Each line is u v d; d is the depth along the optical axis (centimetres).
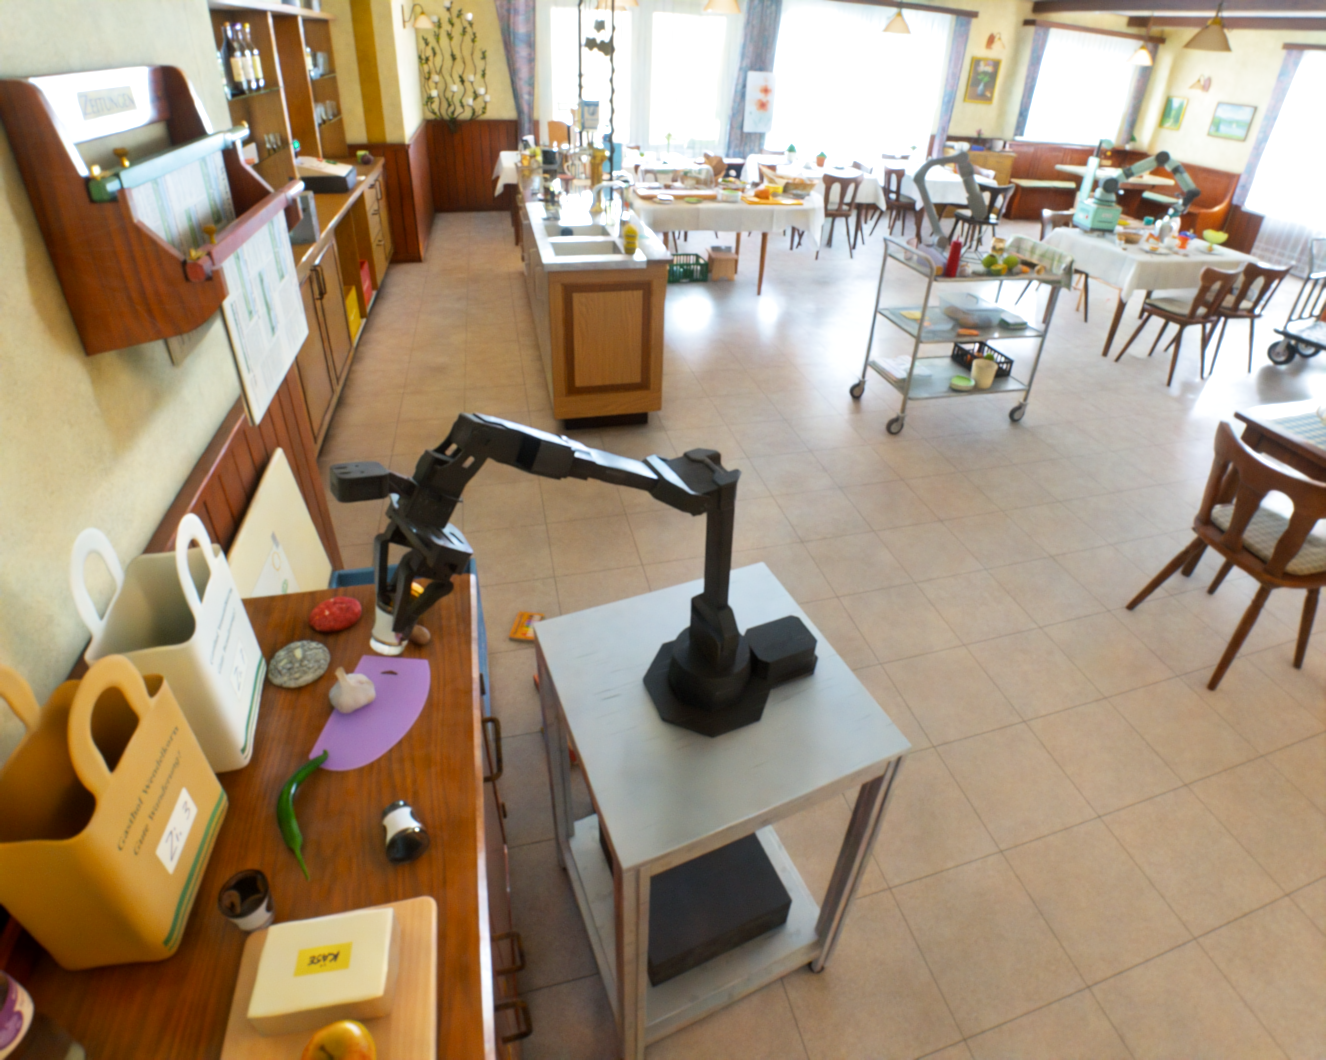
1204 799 183.7
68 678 85.4
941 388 367.9
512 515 284.6
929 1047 132.2
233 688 86.9
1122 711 210.6
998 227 860.1
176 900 68.7
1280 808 181.3
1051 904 158.3
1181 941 150.7
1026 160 923.0
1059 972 145.0
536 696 206.2
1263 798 184.0
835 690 114.5
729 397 391.5
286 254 139.0
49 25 91.5
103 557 79.7
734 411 376.9
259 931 68.8
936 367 392.8
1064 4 779.8
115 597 81.1
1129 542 290.2
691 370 420.7
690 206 488.7
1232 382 457.8
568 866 149.3
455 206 757.9
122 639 81.2
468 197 757.6
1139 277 445.2
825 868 164.9
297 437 195.5
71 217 88.3
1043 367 458.9
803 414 378.4
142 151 117.9
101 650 75.9
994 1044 132.8
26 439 82.7
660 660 117.2
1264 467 196.6
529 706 202.8
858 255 686.5
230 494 143.2
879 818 114.4
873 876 163.5
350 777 87.3
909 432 367.1
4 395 79.3
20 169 83.9
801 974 143.7
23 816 62.0
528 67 697.3
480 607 203.5
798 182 545.1
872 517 297.7
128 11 114.2
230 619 90.0
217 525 135.2
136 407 110.8
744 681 109.6
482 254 617.4
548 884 157.8
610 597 246.0
